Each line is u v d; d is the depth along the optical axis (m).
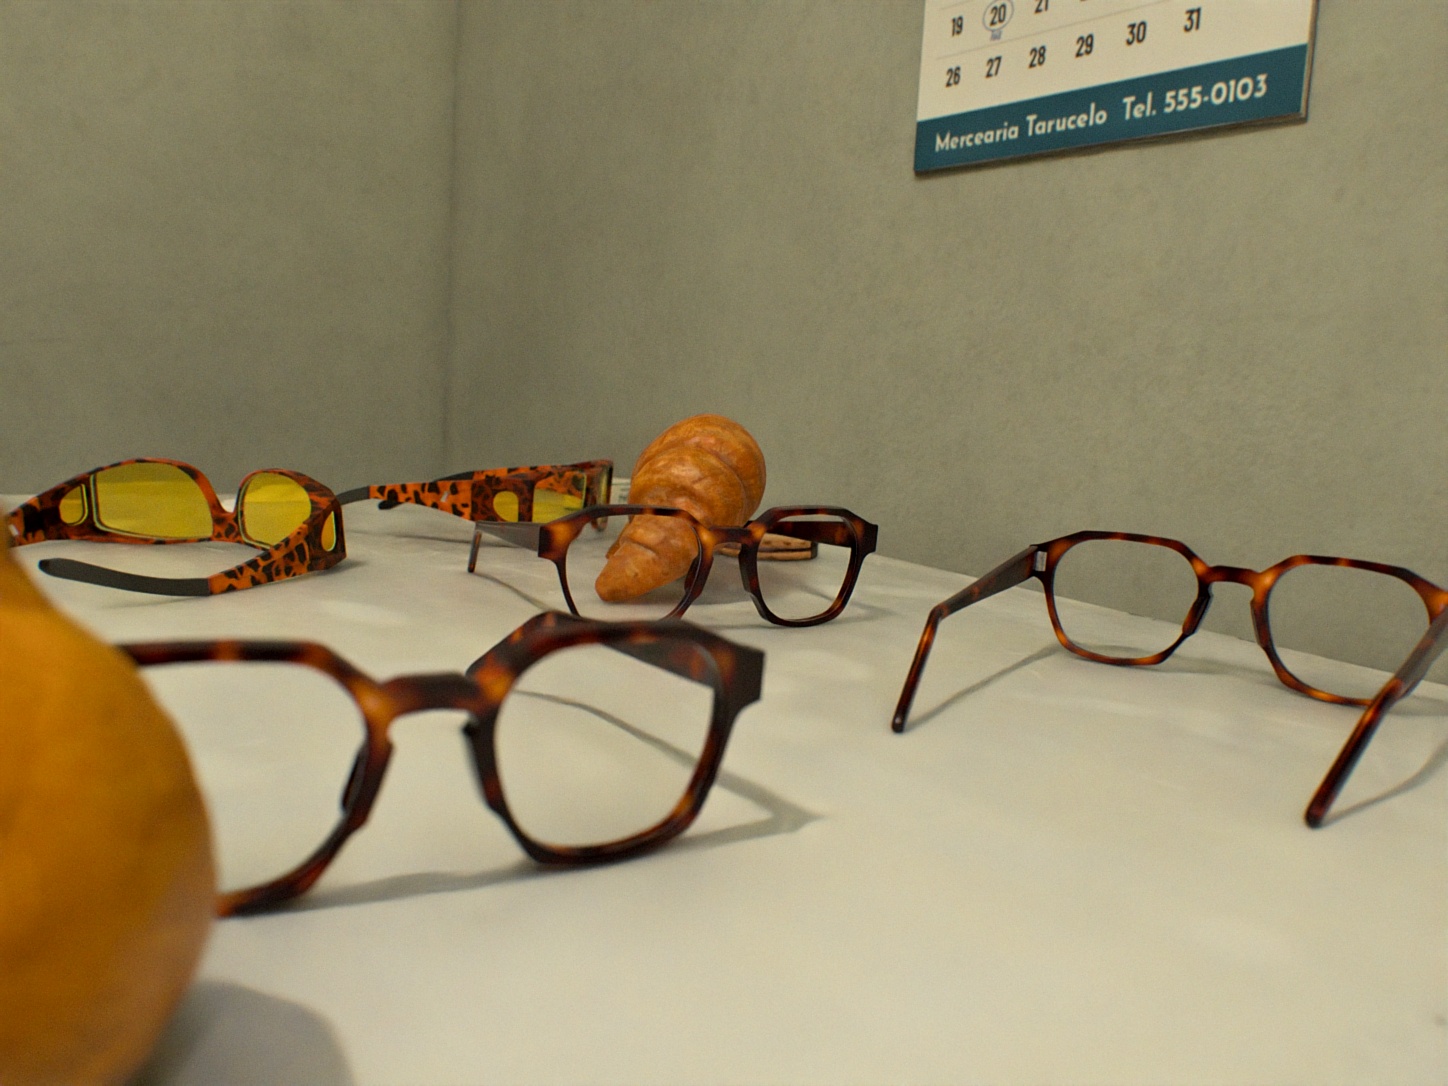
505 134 1.300
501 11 1.301
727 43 0.955
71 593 0.478
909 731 0.354
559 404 1.208
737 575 0.614
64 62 1.207
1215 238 0.608
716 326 0.976
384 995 0.191
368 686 0.214
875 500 0.822
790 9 0.888
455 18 1.404
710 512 0.520
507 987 0.196
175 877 0.141
